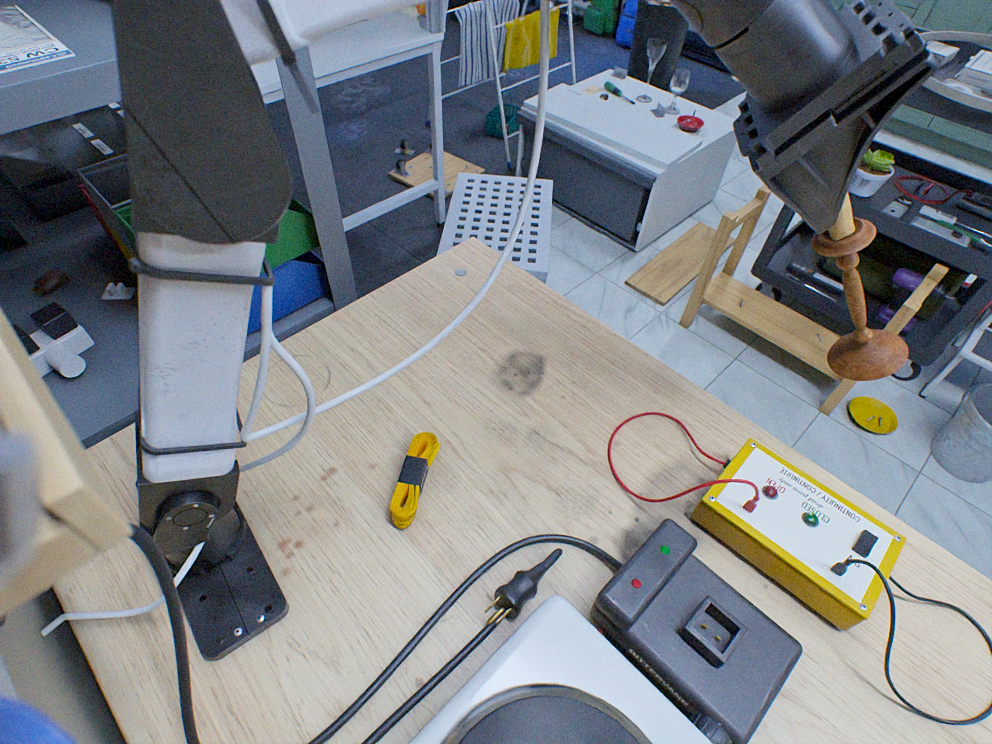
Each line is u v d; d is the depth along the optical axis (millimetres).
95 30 473
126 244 684
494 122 2813
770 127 339
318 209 650
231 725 417
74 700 418
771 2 297
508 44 2404
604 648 403
